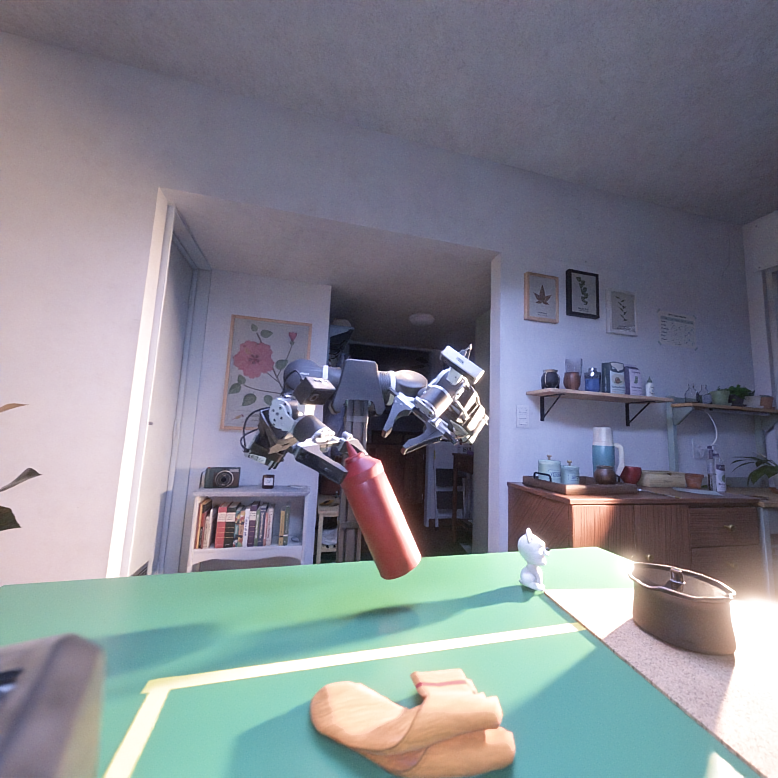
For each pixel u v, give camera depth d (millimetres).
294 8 1230
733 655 472
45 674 151
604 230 2021
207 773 286
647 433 1947
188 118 1492
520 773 298
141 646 442
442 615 548
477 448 2606
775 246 2141
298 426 637
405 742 286
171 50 1387
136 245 1390
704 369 2108
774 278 2183
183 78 1497
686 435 2018
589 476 1820
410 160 1745
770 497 1688
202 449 2049
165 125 1465
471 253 1851
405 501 4203
